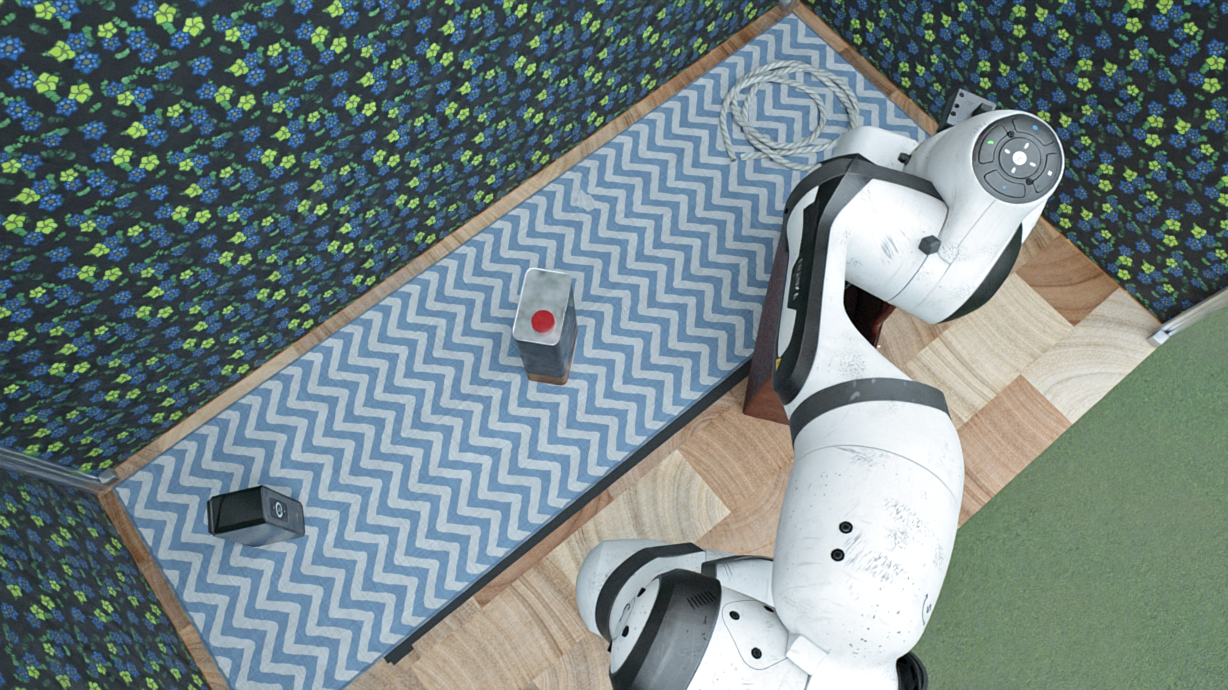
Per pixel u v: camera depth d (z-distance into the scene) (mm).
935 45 1349
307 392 1317
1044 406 1289
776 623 539
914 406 559
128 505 1263
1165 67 1061
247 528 1105
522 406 1303
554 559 1225
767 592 835
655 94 1492
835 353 589
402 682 1173
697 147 1453
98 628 1021
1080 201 1306
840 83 1480
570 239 1398
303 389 1319
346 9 899
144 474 1278
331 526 1246
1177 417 2036
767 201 1415
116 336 1056
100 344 1048
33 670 860
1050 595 1904
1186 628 1876
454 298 1366
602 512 1247
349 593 1213
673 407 1297
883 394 560
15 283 890
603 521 1242
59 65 740
